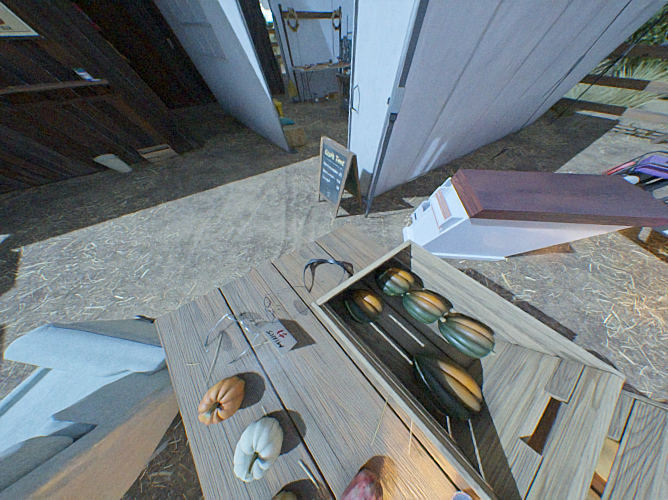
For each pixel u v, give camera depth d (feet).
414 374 1.113
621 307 4.136
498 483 0.673
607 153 8.938
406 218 5.970
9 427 1.902
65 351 1.999
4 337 3.711
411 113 3.741
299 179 7.407
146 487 2.528
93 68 5.582
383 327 1.416
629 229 5.684
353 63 3.270
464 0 2.370
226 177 7.484
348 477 0.974
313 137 10.048
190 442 1.052
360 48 3.018
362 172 5.575
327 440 1.059
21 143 5.997
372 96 3.491
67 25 4.839
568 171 7.861
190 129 10.724
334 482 0.963
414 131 4.388
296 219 5.925
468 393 0.903
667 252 5.124
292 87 13.045
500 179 2.724
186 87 12.450
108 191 6.855
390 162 5.057
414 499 0.930
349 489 0.896
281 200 6.544
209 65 8.260
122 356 2.056
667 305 4.168
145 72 10.954
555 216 2.351
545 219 2.448
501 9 2.808
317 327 1.448
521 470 0.667
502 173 2.831
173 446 2.772
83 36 5.083
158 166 8.026
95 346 2.083
